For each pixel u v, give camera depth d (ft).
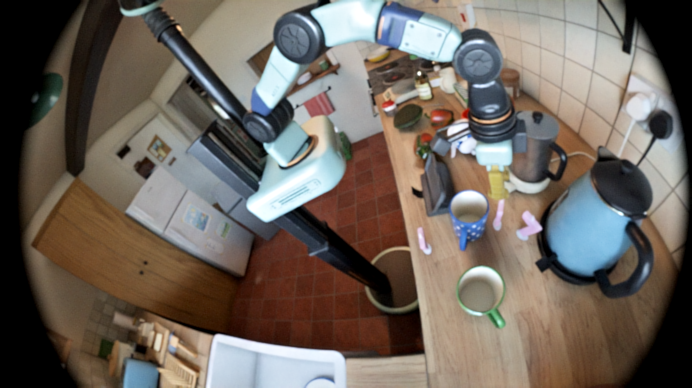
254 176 1.492
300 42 0.626
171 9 2.418
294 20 0.553
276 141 1.322
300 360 1.989
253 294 5.995
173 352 1.946
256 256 7.101
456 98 2.372
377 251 5.000
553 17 0.837
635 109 0.454
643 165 0.556
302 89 6.660
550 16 0.859
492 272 0.911
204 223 5.754
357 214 6.051
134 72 3.278
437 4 2.736
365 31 0.551
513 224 1.219
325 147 1.333
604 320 0.527
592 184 0.560
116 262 3.009
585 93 0.936
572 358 0.539
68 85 1.194
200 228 5.556
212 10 3.973
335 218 6.374
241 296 6.192
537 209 1.167
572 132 1.271
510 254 1.120
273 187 1.359
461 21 2.218
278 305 5.298
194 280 5.034
